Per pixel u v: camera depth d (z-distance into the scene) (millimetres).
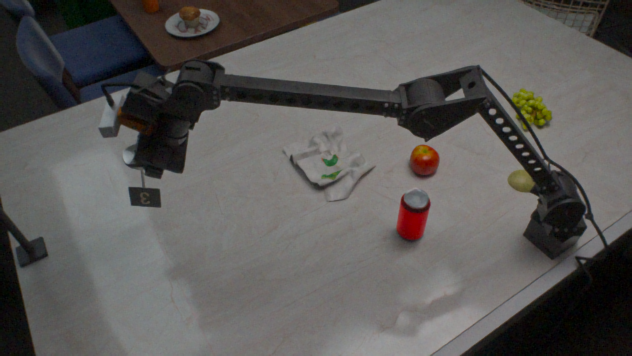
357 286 1010
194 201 1184
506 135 830
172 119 805
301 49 1651
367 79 1521
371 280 1019
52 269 1056
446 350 914
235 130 1365
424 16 1790
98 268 1055
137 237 1111
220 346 926
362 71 1552
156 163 840
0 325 1748
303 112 1414
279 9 1836
